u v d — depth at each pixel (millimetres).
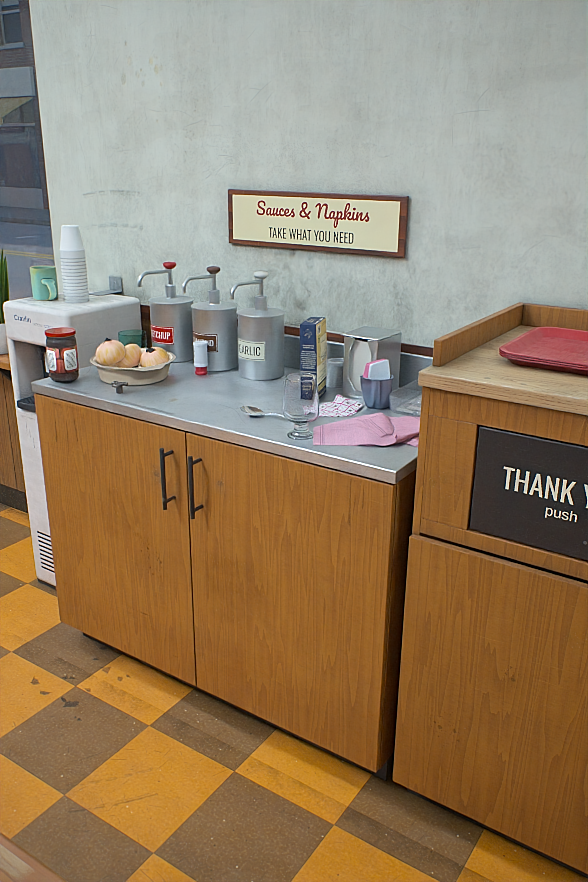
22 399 2624
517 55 1779
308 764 2041
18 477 3411
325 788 1964
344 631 1813
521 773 1646
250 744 2108
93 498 2204
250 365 2231
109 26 2412
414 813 1891
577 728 1539
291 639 1920
